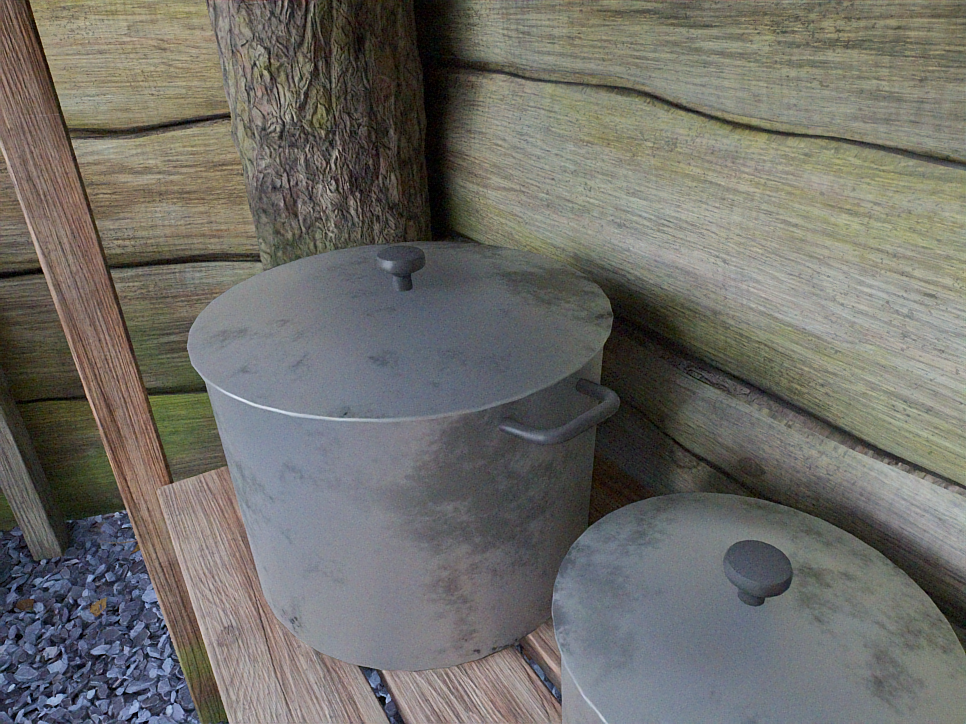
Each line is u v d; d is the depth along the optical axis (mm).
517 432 378
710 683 328
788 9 442
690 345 606
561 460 442
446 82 845
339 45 700
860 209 441
